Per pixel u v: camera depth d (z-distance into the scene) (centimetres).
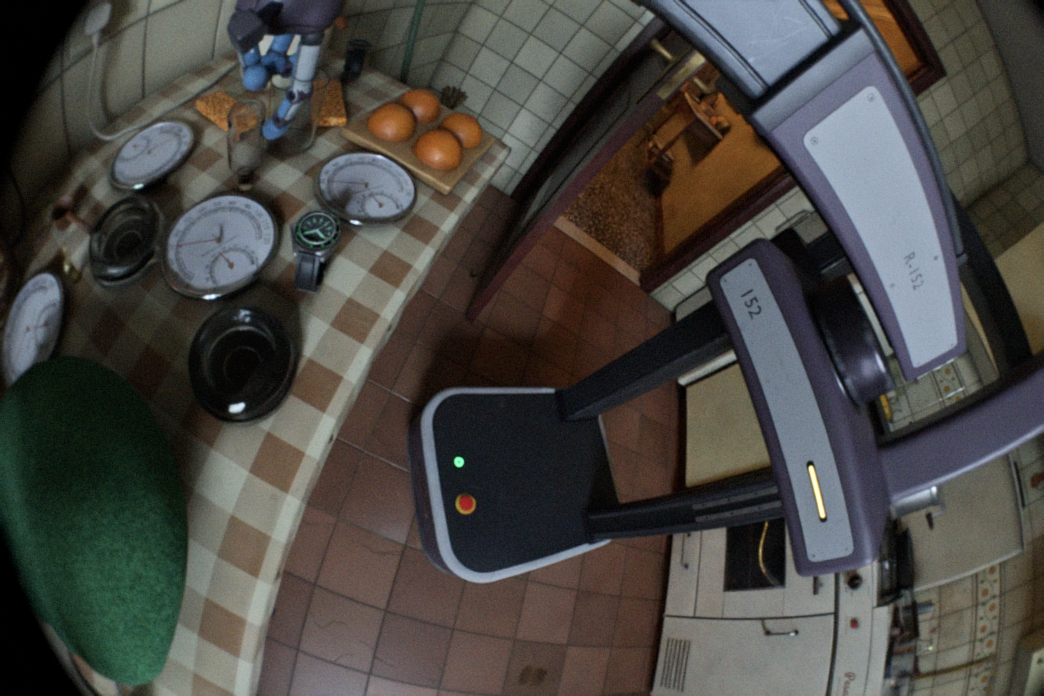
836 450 25.4
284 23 11.8
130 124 15.1
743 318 33.9
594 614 104.4
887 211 16.1
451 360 117.8
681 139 310.1
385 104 37.5
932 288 19.1
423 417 79.9
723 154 224.6
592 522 89.8
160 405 15.7
